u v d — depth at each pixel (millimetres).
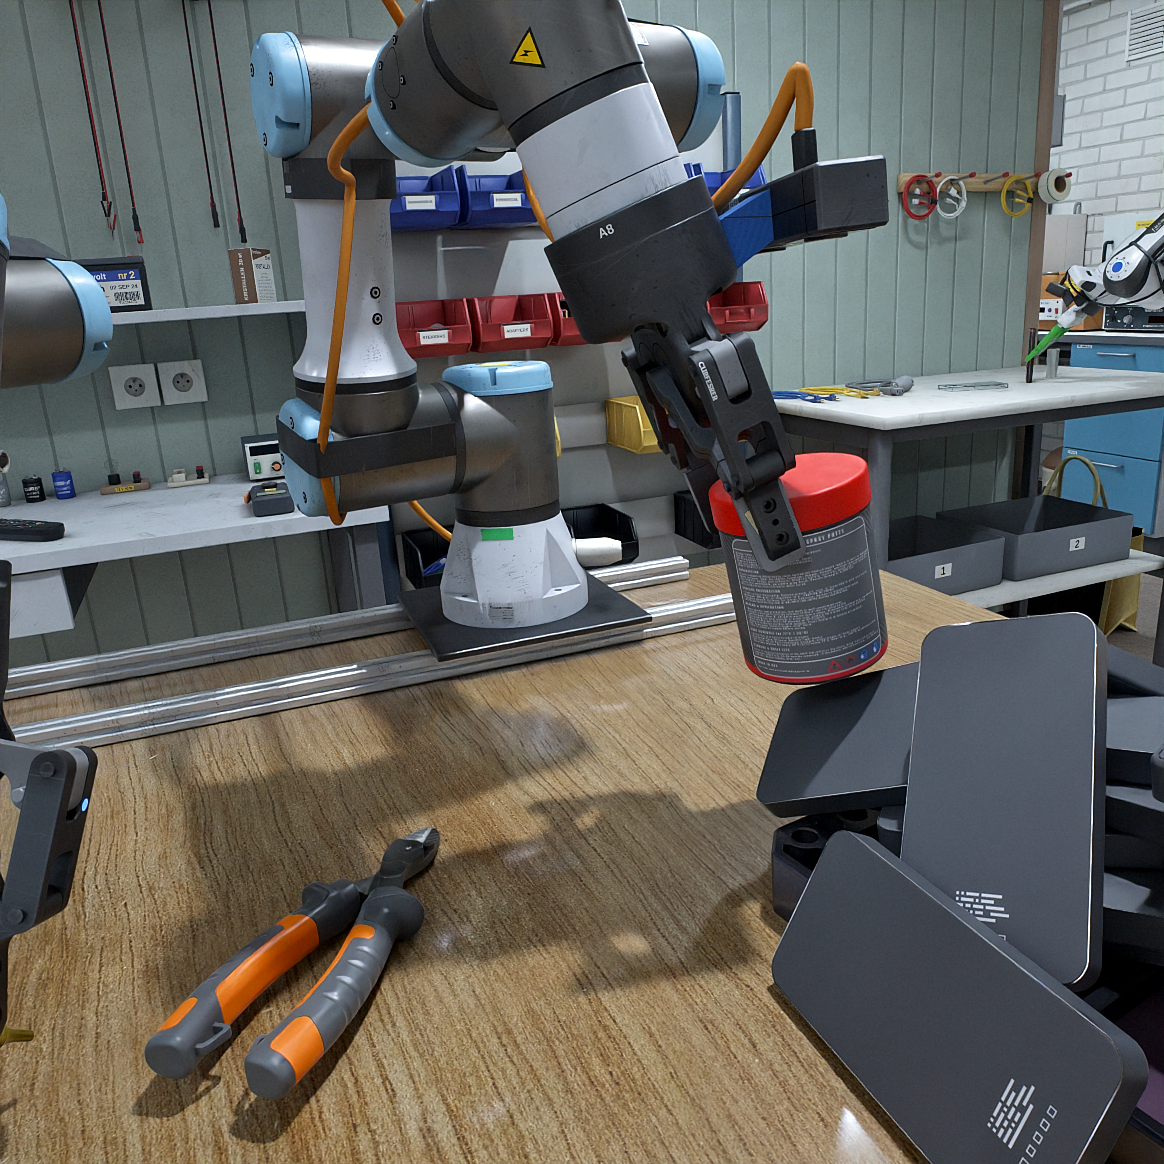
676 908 442
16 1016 394
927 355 2558
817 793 436
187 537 1450
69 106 1693
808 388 2381
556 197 380
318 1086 351
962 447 2688
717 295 2152
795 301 2363
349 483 673
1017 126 2479
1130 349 3494
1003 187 2466
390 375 660
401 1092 346
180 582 1985
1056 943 315
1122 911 334
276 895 470
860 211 357
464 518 766
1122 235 3554
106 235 1770
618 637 778
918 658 714
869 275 2424
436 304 1922
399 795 561
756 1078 343
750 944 415
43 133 1690
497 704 679
